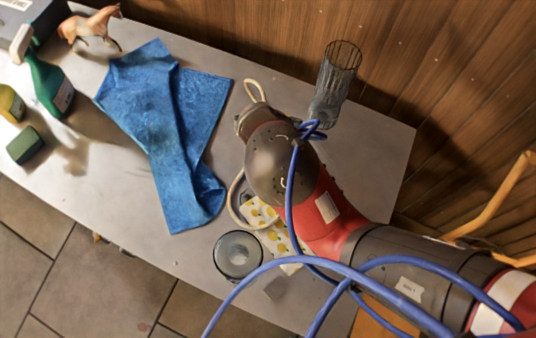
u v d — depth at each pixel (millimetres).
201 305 1580
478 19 644
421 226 1616
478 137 945
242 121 531
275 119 532
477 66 743
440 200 1351
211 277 756
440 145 1070
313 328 260
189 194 796
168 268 760
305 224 460
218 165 858
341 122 912
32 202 1741
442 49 757
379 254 375
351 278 244
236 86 947
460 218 1382
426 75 851
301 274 763
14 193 1756
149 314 1552
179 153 838
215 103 917
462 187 1202
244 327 1546
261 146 447
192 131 884
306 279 758
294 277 760
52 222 1704
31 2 952
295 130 478
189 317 1556
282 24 932
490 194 1151
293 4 856
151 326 1531
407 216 1604
